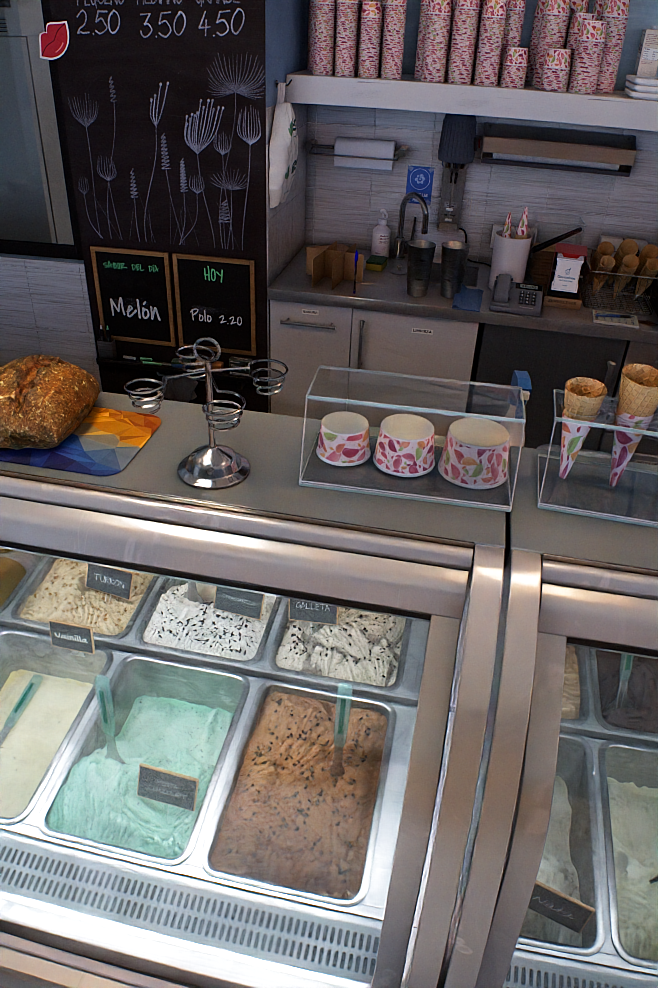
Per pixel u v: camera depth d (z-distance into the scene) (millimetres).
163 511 841
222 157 2312
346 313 2530
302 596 805
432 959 753
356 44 2368
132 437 956
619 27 2186
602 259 2393
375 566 795
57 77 2302
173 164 2355
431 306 2429
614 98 2187
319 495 864
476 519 836
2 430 894
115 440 949
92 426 977
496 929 756
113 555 838
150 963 903
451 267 2429
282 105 2266
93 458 910
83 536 841
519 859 717
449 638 774
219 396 2817
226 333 2653
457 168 2581
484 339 2483
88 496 855
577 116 2237
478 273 2748
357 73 2409
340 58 2309
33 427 890
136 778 1142
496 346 2488
